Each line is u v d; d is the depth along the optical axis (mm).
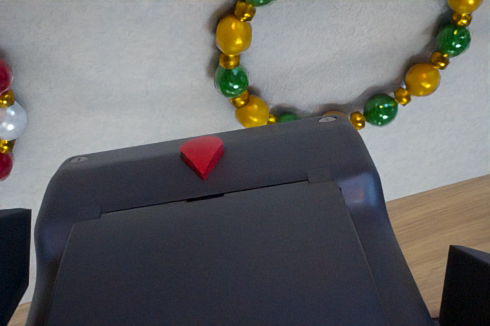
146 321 92
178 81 211
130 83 207
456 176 276
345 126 133
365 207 118
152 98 212
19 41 189
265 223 107
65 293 99
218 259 100
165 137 223
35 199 224
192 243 105
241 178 122
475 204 296
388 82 235
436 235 302
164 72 208
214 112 222
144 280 98
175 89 213
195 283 96
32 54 192
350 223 103
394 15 219
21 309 258
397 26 222
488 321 95
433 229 299
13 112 193
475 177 285
